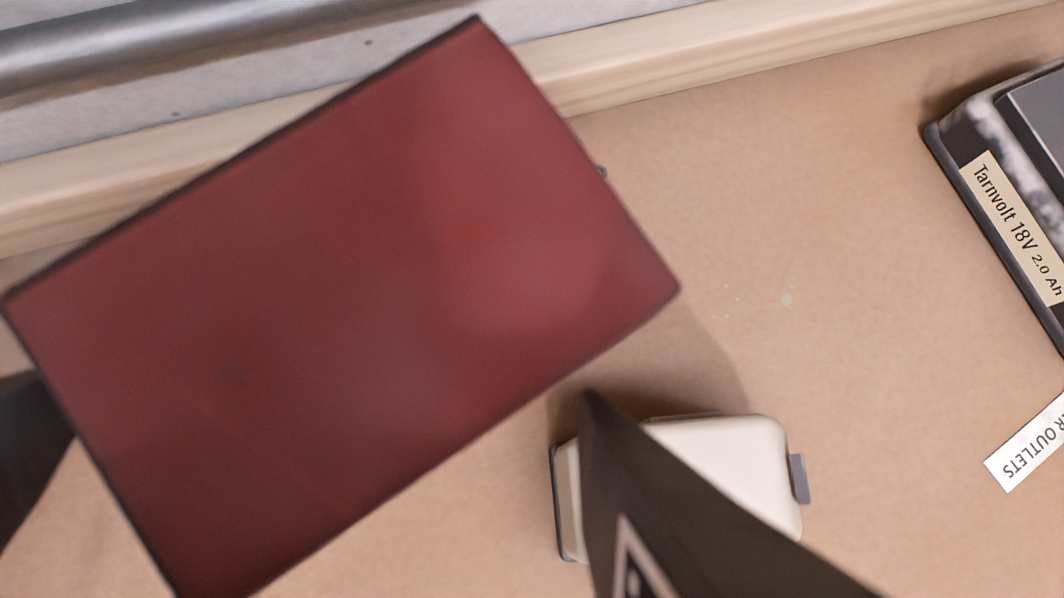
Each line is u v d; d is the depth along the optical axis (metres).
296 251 0.092
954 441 0.296
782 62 0.331
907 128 0.334
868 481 0.288
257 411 0.089
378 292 0.092
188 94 0.258
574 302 0.094
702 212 0.314
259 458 0.088
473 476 0.277
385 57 0.274
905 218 0.322
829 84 0.337
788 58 0.329
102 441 0.087
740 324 0.302
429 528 0.270
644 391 0.291
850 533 0.282
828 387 0.298
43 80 0.204
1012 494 0.292
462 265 0.094
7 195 0.253
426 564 0.267
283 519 0.087
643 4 0.293
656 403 0.290
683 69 0.309
